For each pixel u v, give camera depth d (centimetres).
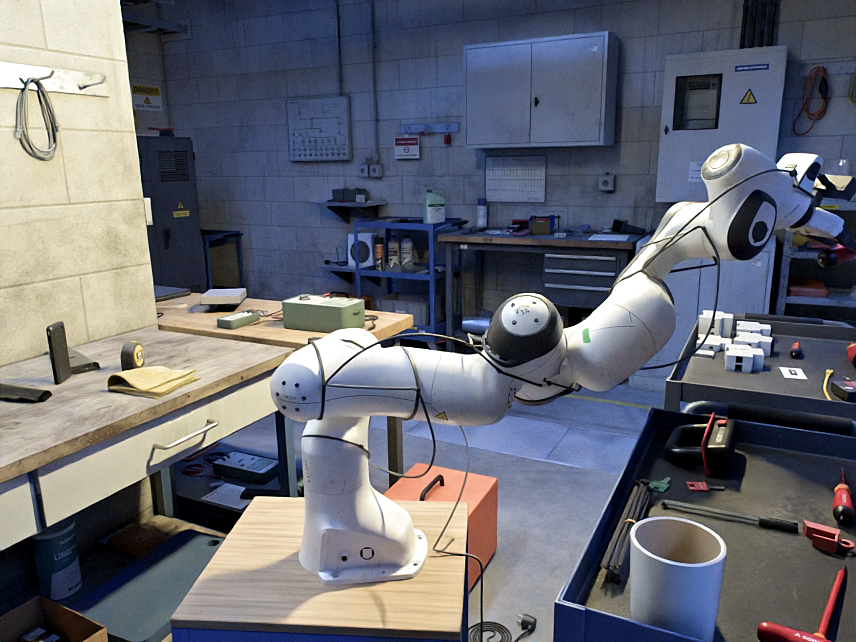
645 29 395.7
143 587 179.0
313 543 110.6
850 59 354.8
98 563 196.2
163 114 574.3
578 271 389.0
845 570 70.1
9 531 120.5
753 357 141.3
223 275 590.8
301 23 499.9
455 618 99.8
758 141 356.7
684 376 138.5
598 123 390.1
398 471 232.9
